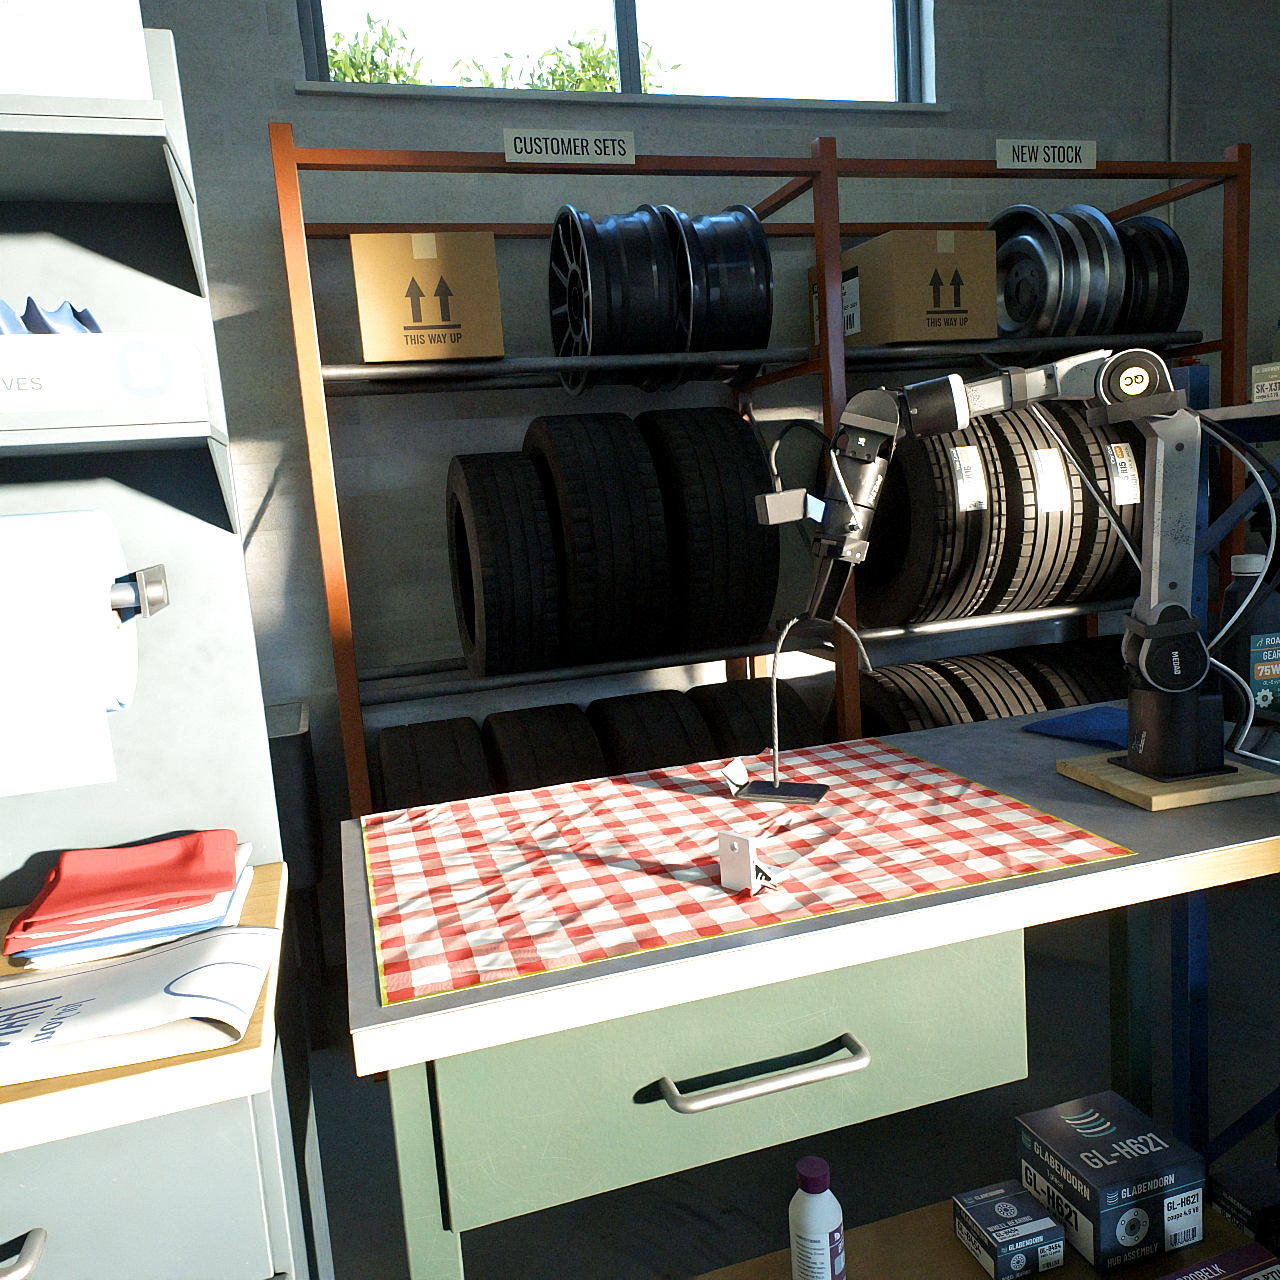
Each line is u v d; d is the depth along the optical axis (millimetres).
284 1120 814
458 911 905
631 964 783
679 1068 819
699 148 2915
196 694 1031
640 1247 1737
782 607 3155
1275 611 1433
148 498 999
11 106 772
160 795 1033
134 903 875
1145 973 1490
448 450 2810
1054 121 3230
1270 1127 1929
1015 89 3178
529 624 2310
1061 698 2792
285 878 1033
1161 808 1028
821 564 1139
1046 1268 1341
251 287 2623
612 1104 806
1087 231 2723
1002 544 2576
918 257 2532
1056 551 2656
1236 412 1347
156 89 962
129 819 1027
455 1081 767
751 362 2476
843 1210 1788
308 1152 997
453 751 2400
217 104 2554
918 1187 1831
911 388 1091
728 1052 831
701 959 791
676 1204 1832
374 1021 727
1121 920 1481
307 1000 2419
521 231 2718
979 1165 1877
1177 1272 1245
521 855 1033
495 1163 783
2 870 1000
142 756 1024
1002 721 1420
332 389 2520
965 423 1085
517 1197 792
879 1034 871
